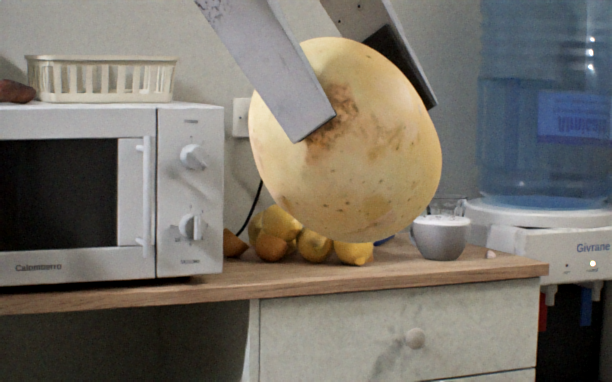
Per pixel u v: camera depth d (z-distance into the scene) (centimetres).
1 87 180.8
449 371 210.5
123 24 224.5
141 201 184.9
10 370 216.0
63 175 180.5
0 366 215.1
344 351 201.2
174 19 228.6
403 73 43.3
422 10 251.2
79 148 181.2
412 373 207.3
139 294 183.8
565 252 229.0
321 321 198.8
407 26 250.0
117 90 191.5
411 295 205.6
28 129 176.4
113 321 223.6
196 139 187.7
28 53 217.3
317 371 199.4
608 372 247.3
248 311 193.6
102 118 181.0
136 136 183.6
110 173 183.6
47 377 219.1
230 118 235.3
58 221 180.8
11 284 177.4
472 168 260.0
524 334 216.7
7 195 177.1
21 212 178.3
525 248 225.2
